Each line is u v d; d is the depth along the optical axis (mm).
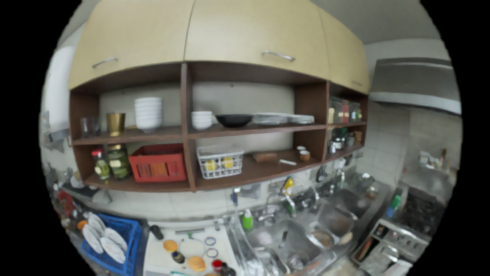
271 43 459
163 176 458
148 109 413
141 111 399
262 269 452
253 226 833
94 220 237
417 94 347
